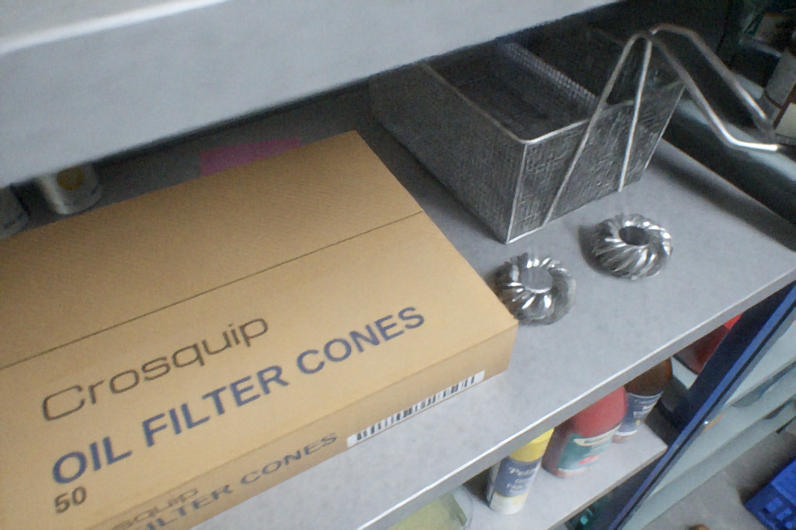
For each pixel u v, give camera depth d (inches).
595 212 23.98
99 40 4.69
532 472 27.35
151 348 16.45
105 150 5.29
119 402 15.31
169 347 16.47
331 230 19.68
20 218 23.01
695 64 31.28
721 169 26.57
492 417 17.77
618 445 33.76
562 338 19.74
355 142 23.04
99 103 5.00
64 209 23.57
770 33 32.43
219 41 5.19
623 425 32.03
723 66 16.87
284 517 15.78
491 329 16.90
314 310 17.36
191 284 18.08
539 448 25.51
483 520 30.94
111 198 24.61
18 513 13.39
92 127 5.10
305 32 5.56
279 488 16.32
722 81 30.11
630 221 21.82
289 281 18.15
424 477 16.52
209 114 5.59
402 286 17.98
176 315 17.26
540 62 32.23
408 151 26.78
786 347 37.39
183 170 25.87
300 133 27.75
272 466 15.53
